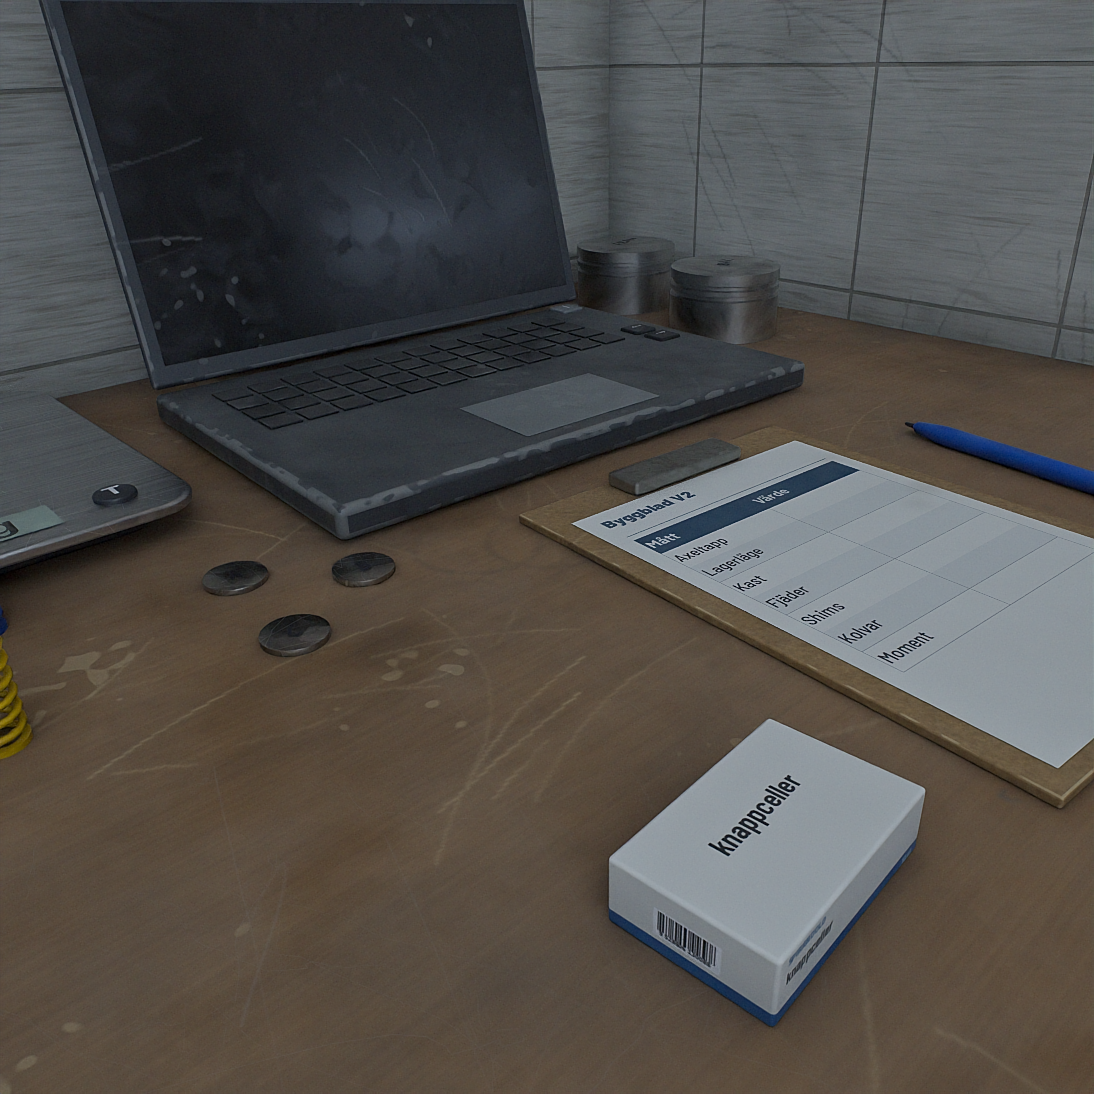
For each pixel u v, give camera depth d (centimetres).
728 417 54.8
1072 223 60.3
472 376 56.3
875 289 71.3
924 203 66.6
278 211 57.8
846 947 22.6
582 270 77.4
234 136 55.8
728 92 74.9
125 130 52.3
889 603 35.5
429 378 56.0
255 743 29.8
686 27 75.8
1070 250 60.9
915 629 33.9
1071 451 49.2
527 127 67.9
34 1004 21.8
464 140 64.9
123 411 58.1
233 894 24.5
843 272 72.7
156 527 43.7
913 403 56.2
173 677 33.1
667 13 76.7
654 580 37.5
